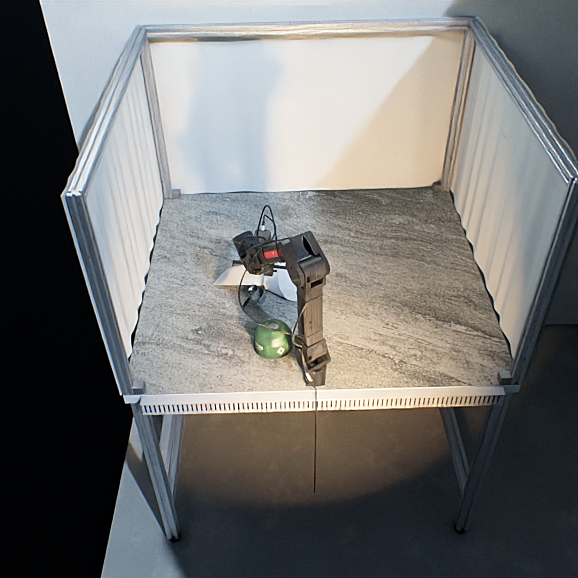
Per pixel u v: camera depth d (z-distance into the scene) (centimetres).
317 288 159.3
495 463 255.5
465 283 210.0
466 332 193.5
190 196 250.4
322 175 248.4
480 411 274.5
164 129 234.5
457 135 234.3
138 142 209.3
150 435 191.3
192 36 212.5
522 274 177.1
